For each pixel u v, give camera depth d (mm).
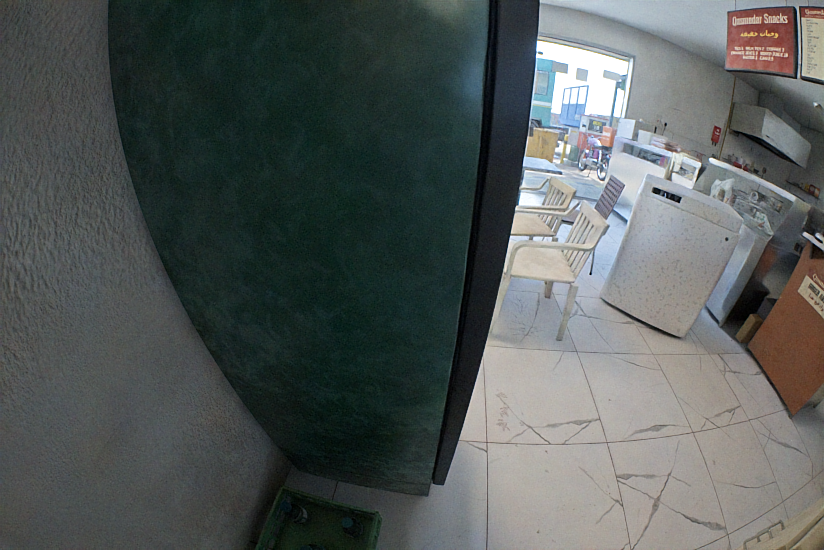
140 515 305
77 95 186
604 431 1100
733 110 2595
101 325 306
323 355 459
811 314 775
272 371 520
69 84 164
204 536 464
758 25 580
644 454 964
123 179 323
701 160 3297
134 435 349
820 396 651
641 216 1495
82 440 234
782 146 2034
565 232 3050
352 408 551
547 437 1110
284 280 375
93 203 273
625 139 3269
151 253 410
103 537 198
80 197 247
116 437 307
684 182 2189
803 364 788
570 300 1443
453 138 247
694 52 2361
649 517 721
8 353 129
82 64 170
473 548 751
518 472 988
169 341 464
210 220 333
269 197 305
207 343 510
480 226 296
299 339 444
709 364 1344
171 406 456
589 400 1254
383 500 904
